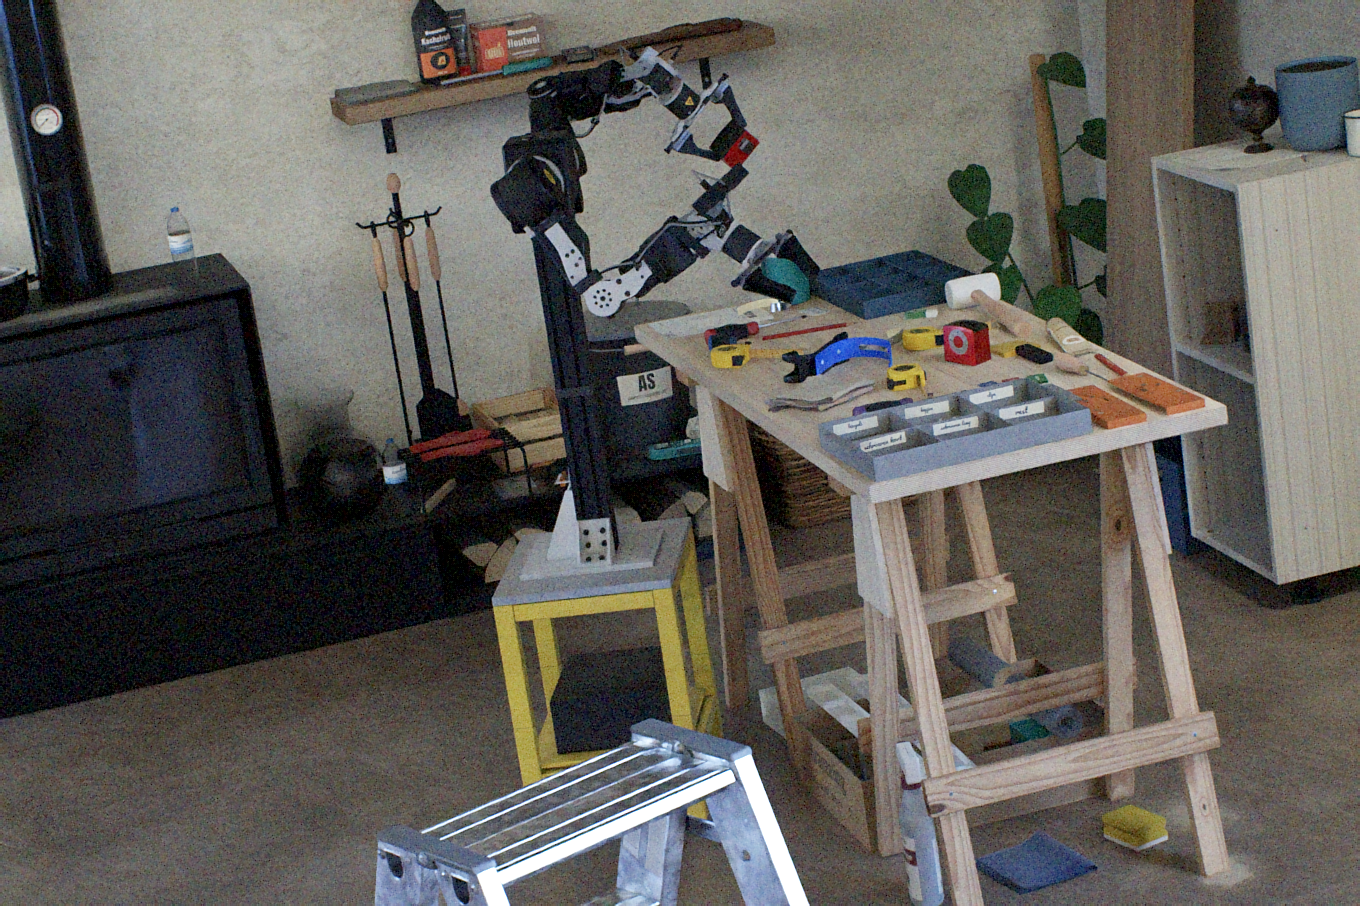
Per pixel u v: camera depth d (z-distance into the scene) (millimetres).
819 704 5984
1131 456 5294
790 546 7380
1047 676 5574
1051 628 6597
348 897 5779
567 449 5817
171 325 6985
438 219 7564
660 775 4015
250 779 6433
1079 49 7904
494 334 7662
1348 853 5338
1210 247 6650
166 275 7229
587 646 6914
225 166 7402
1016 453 5040
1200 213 6627
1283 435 6360
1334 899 5178
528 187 5509
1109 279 7479
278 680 6997
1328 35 6640
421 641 7111
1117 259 7424
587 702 5849
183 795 6401
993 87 7865
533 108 5970
